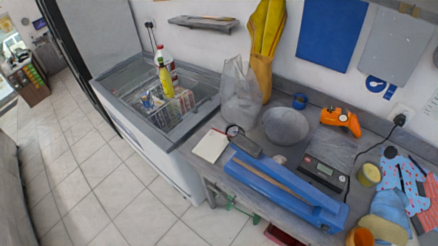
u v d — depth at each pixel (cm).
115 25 129.6
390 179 50.8
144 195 146.4
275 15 63.9
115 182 156.3
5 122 258.4
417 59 39.8
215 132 74.6
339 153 57.6
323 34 59.8
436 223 34.4
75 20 101.8
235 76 111.5
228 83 105.5
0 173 115.5
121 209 137.0
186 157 68.7
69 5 92.8
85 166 170.8
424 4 30.4
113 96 107.2
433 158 49.5
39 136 213.3
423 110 47.1
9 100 331.8
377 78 55.8
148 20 130.0
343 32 54.0
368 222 42.2
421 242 33.0
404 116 51.4
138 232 123.1
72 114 242.8
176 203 140.4
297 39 70.8
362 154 60.6
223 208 135.2
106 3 113.8
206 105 92.5
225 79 108.0
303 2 58.5
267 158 47.8
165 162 91.1
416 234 35.3
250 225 123.7
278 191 49.9
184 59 134.7
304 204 46.0
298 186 43.1
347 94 69.6
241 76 108.2
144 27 141.7
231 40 95.2
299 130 71.0
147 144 95.2
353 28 50.6
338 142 61.0
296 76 83.1
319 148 60.2
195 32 108.5
